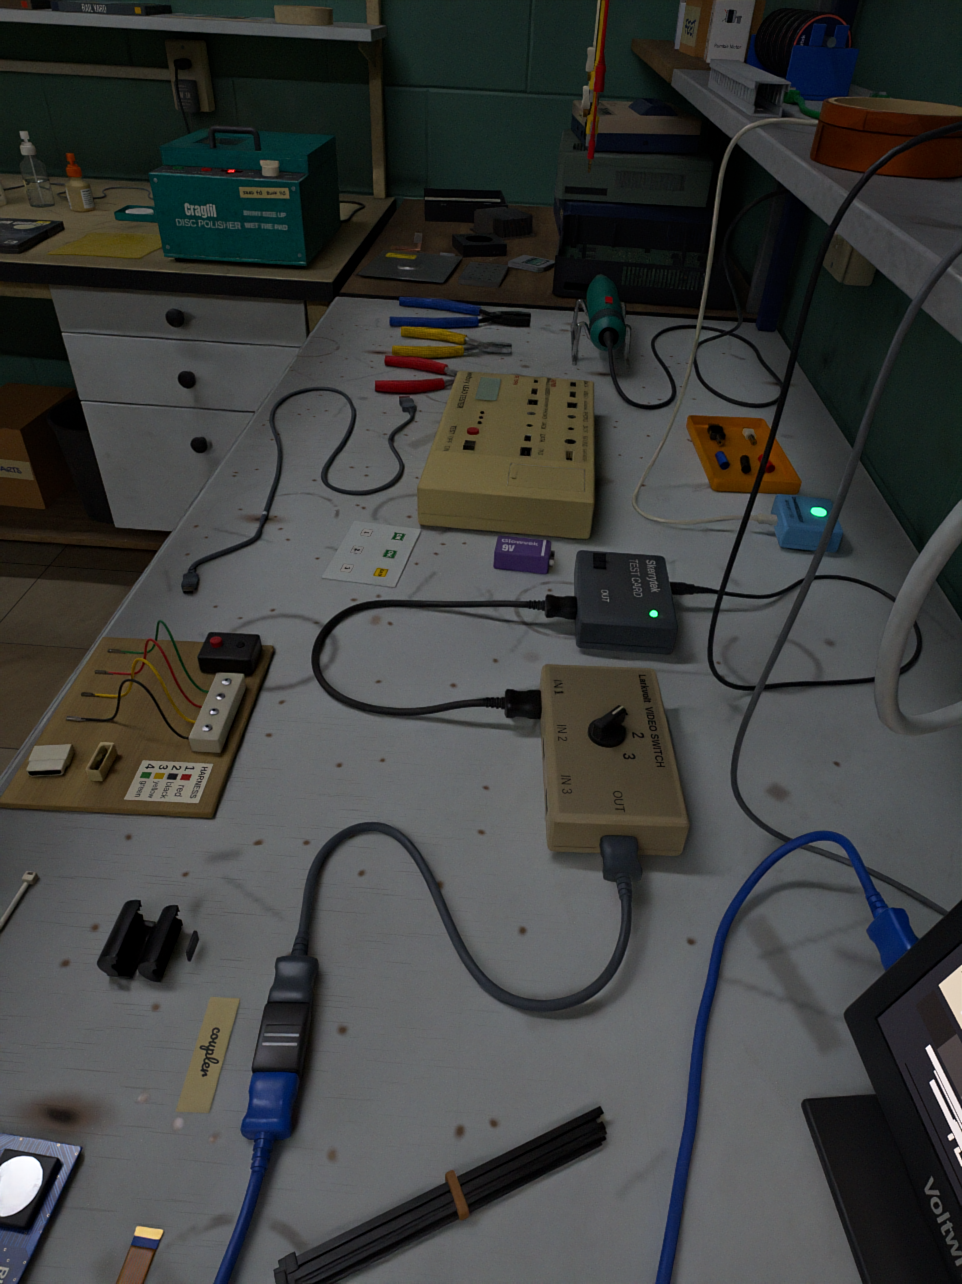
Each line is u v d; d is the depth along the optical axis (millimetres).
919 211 392
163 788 476
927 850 472
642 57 1385
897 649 259
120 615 609
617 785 457
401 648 593
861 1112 353
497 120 1695
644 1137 348
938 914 439
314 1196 326
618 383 1006
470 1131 347
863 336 896
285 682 560
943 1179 307
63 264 1297
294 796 483
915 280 334
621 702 511
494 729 533
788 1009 394
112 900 425
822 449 883
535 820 477
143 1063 363
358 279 1301
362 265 1364
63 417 1850
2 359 2079
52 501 1965
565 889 441
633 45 1552
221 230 1291
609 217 1459
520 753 517
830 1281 311
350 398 937
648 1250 317
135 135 1753
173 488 1563
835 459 866
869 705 566
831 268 892
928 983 329
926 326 755
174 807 466
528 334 1132
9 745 1574
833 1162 338
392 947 411
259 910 424
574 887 442
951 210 397
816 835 432
